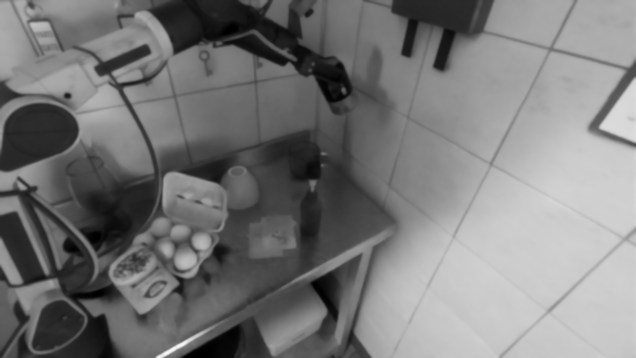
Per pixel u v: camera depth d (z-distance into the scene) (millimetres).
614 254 437
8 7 478
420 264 795
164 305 563
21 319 395
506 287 602
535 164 487
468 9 461
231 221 735
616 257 436
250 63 756
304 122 965
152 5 583
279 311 1111
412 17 546
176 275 613
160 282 521
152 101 674
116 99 632
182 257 568
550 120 451
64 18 521
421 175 696
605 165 414
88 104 609
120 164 709
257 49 456
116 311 549
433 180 672
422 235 755
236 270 630
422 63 606
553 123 449
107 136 661
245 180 751
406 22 604
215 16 397
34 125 288
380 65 696
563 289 511
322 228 735
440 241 711
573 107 424
